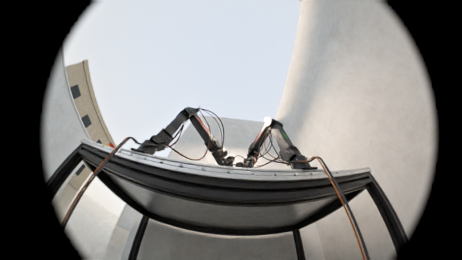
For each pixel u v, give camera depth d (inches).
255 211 15.73
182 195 8.93
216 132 75.90
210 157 56.62
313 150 43.85
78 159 6.74
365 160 18.96
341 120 29.36
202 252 22.30
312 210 18.89
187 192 8.25
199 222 23.18
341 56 25.45
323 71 36.89
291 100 68.20
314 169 12.11
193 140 65.78
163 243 21.23
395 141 10.63
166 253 18.92
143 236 20.42
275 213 17.08
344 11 15.50
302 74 54.09
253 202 8.89
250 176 10.14
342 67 26.28
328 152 34.65
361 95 20.60
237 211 15.64
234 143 68.64
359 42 16.12
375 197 8.49
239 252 23.85
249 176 10.13
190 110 23.56
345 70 25.23
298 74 58.49
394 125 10.97
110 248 18.50
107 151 8.68
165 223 24.47
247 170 11.39
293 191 9.87
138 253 15.10
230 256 22.53
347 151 25.97
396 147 10.25
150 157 10.61
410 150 6.54
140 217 25.20
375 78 14.76
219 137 71.71
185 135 68.69
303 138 52.76
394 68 8.25
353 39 17.87
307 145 48.76
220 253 22.98
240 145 67.78
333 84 32.18
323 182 10.35
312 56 42.91
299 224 26.21
